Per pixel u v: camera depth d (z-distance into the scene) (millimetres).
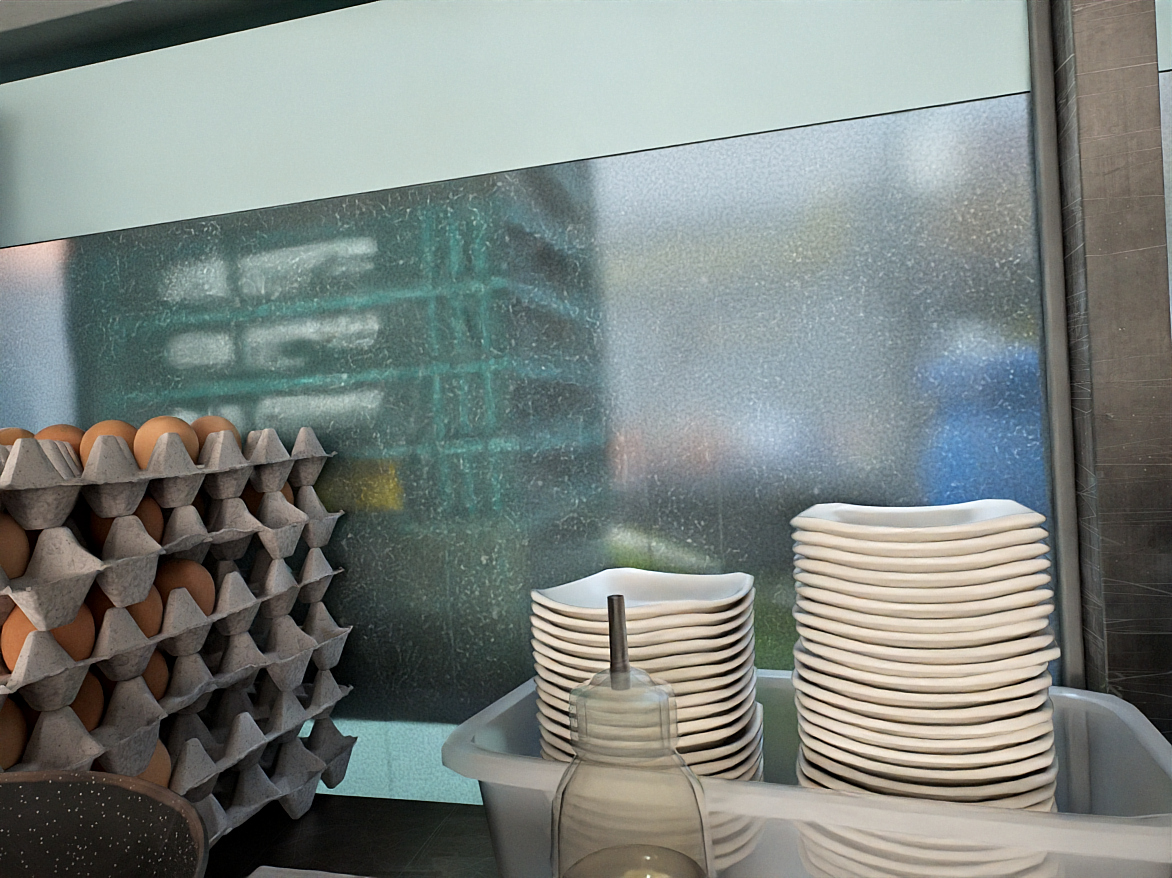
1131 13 496
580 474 981
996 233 3252
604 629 463
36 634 414
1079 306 520
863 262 3761
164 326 858
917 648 402
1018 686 389
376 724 3093
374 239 795
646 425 4057
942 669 389
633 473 3476
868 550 407
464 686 772
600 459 1073
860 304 3771
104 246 883
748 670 490
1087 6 502
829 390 3821
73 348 901
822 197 3779
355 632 818
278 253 828
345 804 634
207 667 598
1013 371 768
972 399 850
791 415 3871
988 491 811
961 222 3285
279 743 701
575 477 961
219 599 553
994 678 387
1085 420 522
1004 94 558
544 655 497
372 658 813
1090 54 503
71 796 297
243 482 594
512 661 757
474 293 757
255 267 837
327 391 818
